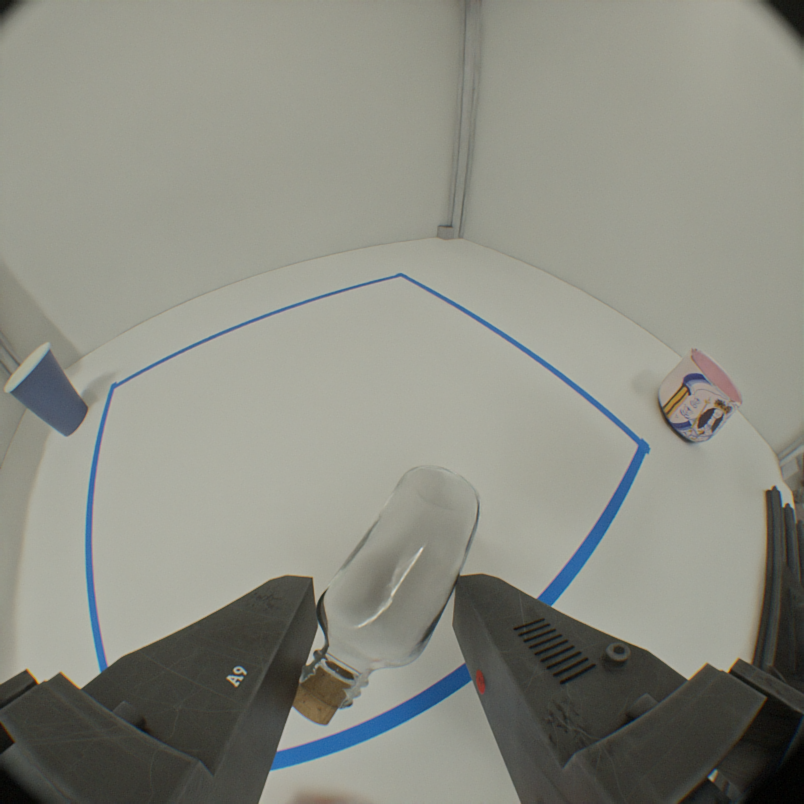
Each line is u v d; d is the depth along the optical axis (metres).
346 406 0.230
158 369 0.270
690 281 0.246
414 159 0.479
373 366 0.268
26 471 0.127
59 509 0.117
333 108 0.317
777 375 0.126
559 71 0.199
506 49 0.227
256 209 0.392
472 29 0.213
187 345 0.305
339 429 0.213
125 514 0.138
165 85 0.129
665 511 0.140
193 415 0.219
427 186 0.549
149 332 0.343
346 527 0.157
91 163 0.137
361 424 0.217
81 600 0.072
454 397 0.238
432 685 0.086
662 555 0.115
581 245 0.414
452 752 0.052
